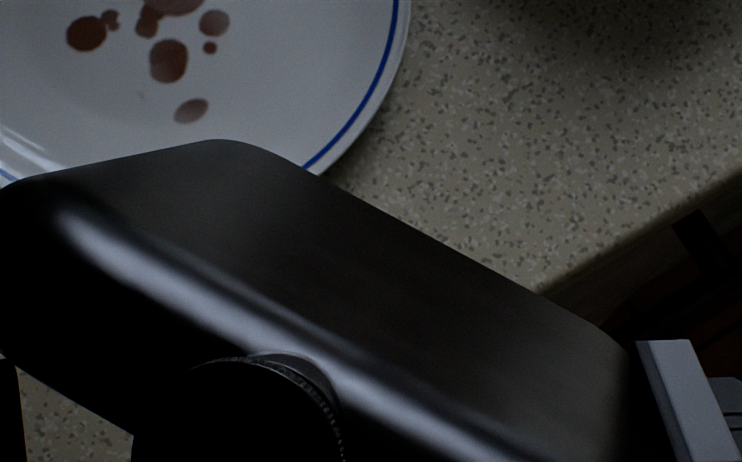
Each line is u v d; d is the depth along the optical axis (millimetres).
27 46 647
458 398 205
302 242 248
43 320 198
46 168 629
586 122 664
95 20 651
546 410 222
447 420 198
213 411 178
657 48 674
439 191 651
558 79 668
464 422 199
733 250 1608
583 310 1181
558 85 667
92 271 198
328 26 656
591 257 650
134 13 655
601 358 278
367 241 274
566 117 664
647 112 667
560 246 649
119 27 653
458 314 254
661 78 671
